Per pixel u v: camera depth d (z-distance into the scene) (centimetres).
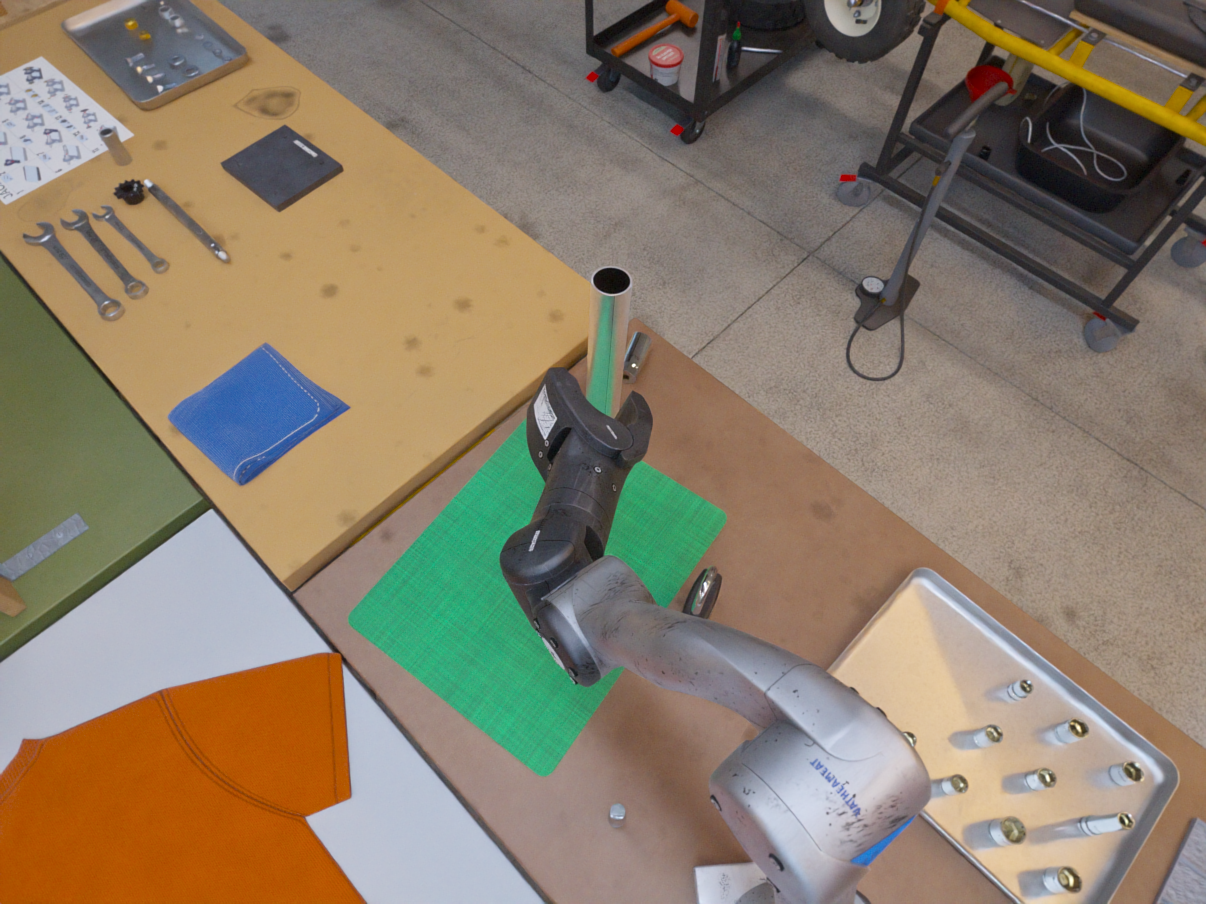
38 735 86.9
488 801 74.7
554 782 75.5
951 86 272.6
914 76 200.7
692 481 92.2
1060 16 180.6
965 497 191.6
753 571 86.6
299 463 93.2
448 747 77.1
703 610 76.5
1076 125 216.1
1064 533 186.9
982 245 234.3
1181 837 73.4
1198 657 171.9
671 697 79.7
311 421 95.3
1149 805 74.2
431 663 81.1
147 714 87.7
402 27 288.6
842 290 225.1
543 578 55.9
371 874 80.3
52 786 83.9
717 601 84.8
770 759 32.2
